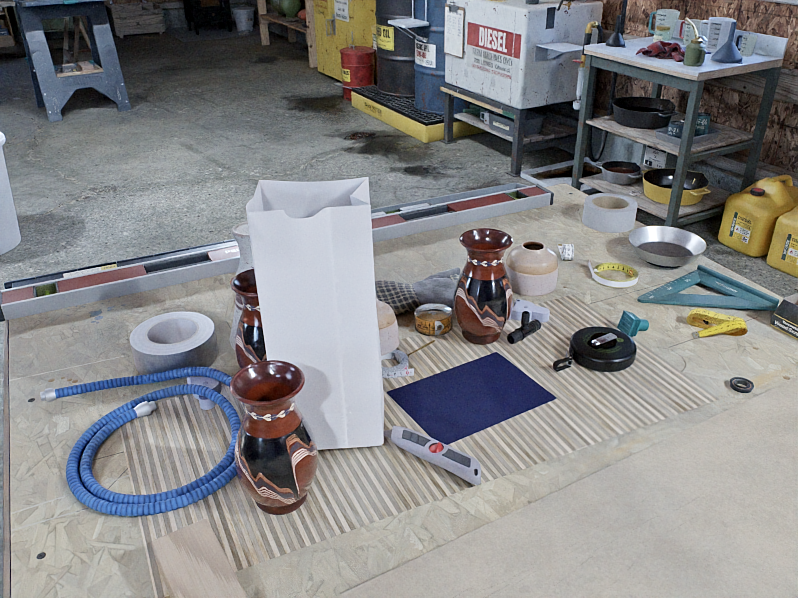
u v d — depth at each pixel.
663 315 1.302
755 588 0.783
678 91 4.320
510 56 4.424
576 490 0.912
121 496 0.903
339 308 0.895
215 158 5.041
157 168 4.871
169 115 5.995
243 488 0.934
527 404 1.079
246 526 0.878
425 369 1.159
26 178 4.723
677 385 1.118
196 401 1.092
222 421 1.051
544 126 4.940
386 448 0.998
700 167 4.176
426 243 1.570
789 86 3.689
